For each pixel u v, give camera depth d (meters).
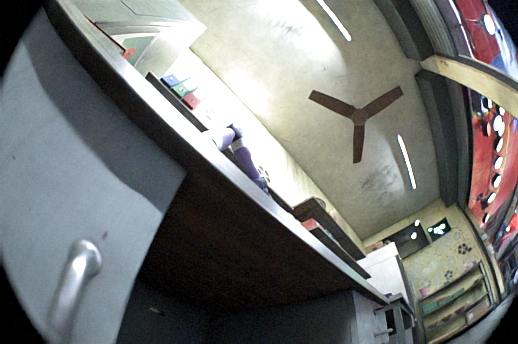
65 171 0.081
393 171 2.628
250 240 0.254
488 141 1.884
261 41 1.755
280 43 1.759
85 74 0.115
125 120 0.145
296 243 0.254
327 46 1.734
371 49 1.678
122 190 0.117
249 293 0.395
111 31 0.331
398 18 1.176
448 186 2.309
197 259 0.304
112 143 0.125
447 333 1.108
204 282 0.374
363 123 1.918
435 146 2.212
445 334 1.126
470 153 1.733
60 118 0.085
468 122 1.498
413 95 1.910
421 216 3.010
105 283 0.074
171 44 0.807
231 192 0.203
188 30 0.809
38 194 0.057
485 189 2.571
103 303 0.065
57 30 0.077
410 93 1.903
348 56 1.771
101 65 0.120
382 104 1.779
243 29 1.678
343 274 0.319
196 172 0.189
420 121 2.102
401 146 2.320
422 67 1.641
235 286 0.370
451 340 0.962
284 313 0.425
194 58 1.771
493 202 2.793
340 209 3.150
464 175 1.927
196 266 0.323
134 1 0.421
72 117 0.096
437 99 1.569
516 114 0.422
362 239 3.692
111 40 0.141
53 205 0.066
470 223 2.039
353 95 2.035
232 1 1.478
